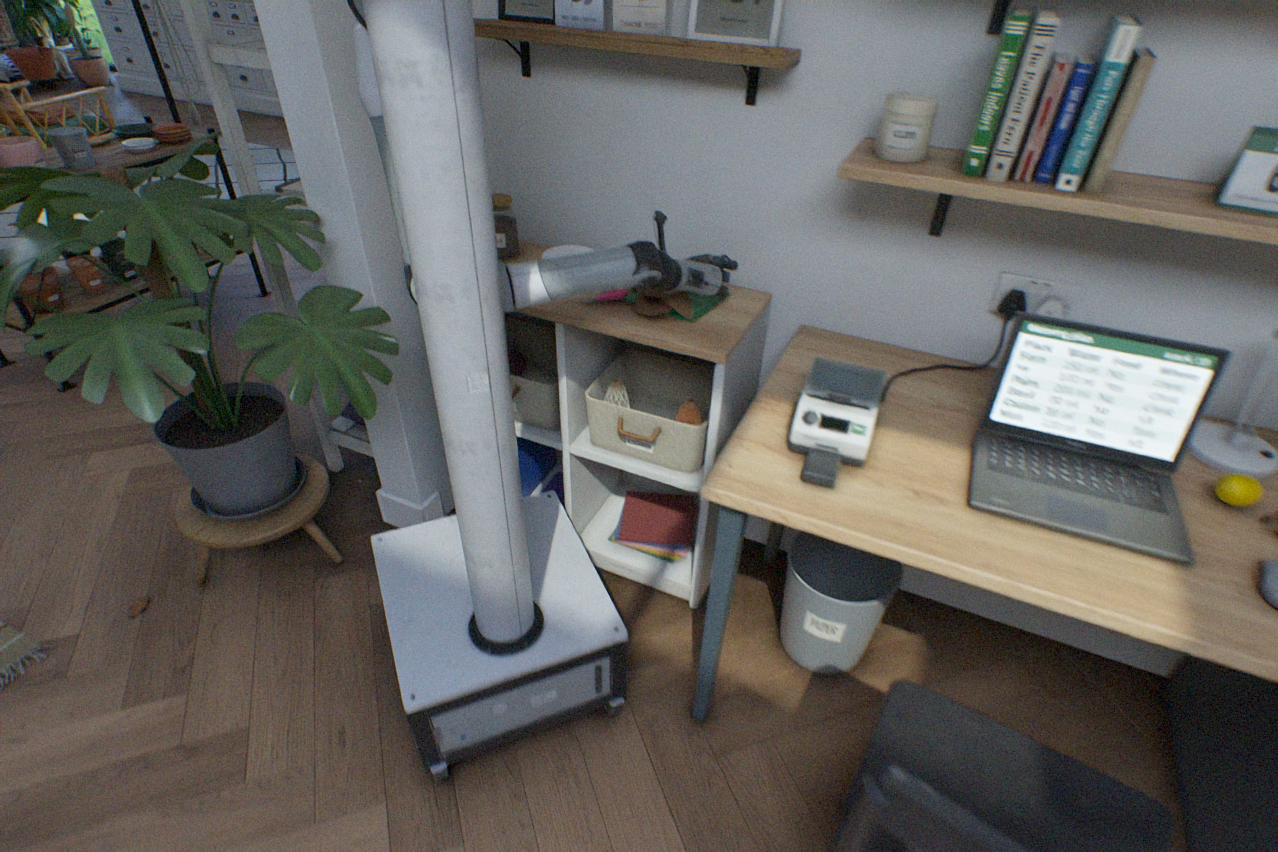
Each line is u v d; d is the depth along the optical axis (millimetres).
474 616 1496
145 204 1358
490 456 1139
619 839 1440
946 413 1379
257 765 1542
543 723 1548
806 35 1347
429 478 2043
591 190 1723
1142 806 1064
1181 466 1265
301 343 1387
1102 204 1111
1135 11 1133
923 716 1174
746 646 1825
